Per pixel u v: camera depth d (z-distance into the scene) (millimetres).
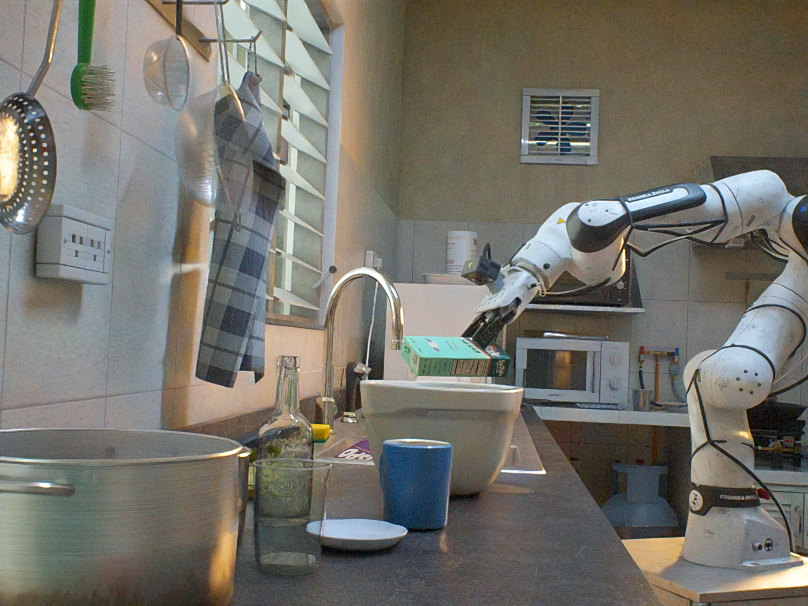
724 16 4336
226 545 708
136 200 1239
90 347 1115
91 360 1119
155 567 647
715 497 1714
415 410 1273
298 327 2245
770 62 4307
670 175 4324
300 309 2712
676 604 1558
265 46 2004
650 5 4369
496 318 1707
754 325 1732
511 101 4406
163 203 1339
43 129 839
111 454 840
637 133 4346
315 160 2729
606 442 4292
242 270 1384
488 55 4427
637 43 4366
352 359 3181
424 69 4451
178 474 662
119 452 843
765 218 1759
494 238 4383
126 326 1221
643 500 3778
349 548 939
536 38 4410
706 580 1592
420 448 1070
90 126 1092
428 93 4444
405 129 4446
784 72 4299
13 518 623
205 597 683
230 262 1381
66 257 979
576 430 4306
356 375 2447
